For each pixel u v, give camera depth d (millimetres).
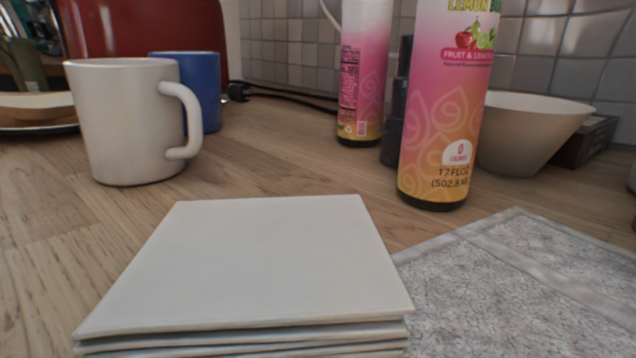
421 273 184
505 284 177
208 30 657
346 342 122
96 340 115
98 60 299
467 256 199
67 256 195
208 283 131
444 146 239
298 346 120
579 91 449
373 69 373
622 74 421
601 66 430
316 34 749
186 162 326
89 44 542
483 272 186
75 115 430
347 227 173
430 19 221
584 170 354
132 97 258
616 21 417
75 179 294
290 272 138
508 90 509
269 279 134
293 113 568
